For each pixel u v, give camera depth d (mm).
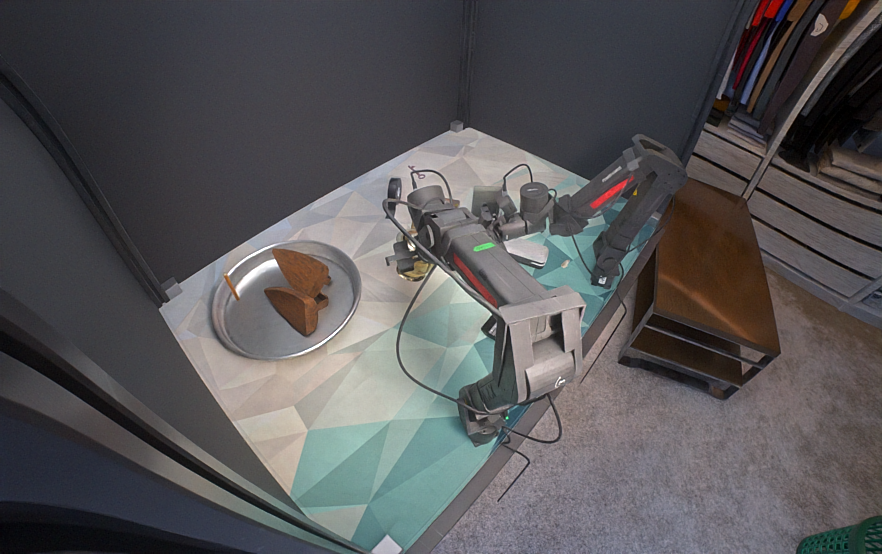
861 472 1346
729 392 1583
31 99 496
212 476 131
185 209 870
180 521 89
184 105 735
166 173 784
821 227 1863
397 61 1140
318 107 1022
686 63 882
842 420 1506
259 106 884
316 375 801
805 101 1602
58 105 547
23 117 499
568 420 1571
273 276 983
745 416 1547
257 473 511
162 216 828
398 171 1323
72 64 534
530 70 1229
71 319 202
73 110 568
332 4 864
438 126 1473
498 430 733
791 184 1873
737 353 1603
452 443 715
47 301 181
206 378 779
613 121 1139
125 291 514
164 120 717
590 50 1050
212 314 847
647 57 947
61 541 66
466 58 1324
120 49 576
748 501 1285
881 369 1706
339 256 1001
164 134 734
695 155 2308
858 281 1855
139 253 809
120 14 548
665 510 1294
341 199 1210
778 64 1605
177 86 700
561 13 1034
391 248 1065
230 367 801
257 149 947
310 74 942
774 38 1593
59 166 568
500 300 416
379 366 822
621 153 1184
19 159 325
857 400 1578
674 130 1017
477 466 685
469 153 1419
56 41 507
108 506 67
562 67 1146
